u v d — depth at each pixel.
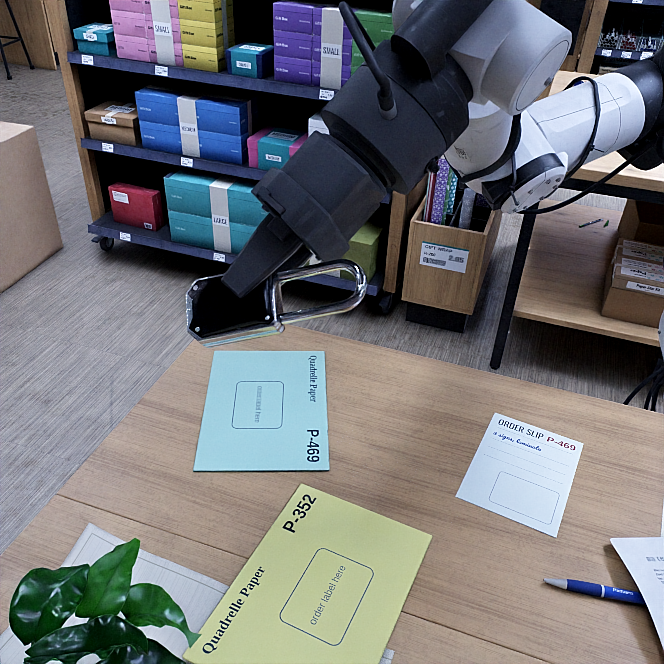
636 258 2.104
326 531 0.615
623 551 0.602
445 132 0.462
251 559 0.587
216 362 0.811
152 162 2.826
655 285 1.994
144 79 2.617
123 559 0.393
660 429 0.749
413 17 0.422
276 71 2.133
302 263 0.502
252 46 2.190
